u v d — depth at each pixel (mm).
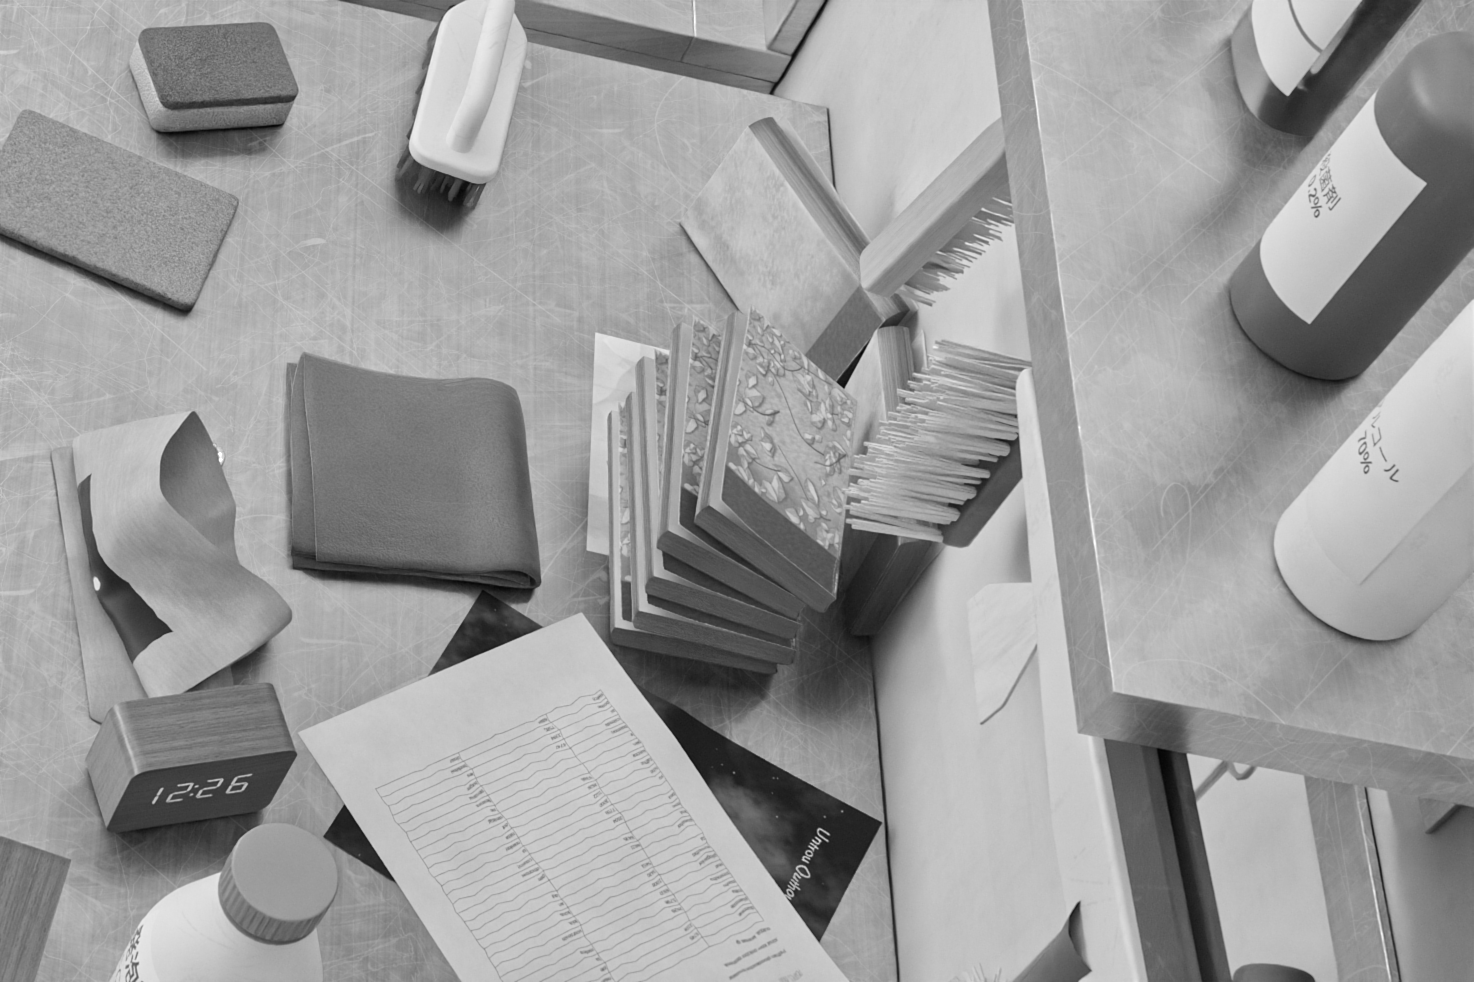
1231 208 1589
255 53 2398
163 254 2296
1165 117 1615
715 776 2169
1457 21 1703
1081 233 1552
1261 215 1591
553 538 2251
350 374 2274
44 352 2232
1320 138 1635
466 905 2062
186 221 2319
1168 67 1637
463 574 2205
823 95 2586
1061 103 1601
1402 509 1392
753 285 2398
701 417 2202
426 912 2053
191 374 2253
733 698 2211
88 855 2016
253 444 2232
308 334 2300
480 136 2395
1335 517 1422
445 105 2404
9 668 2080
